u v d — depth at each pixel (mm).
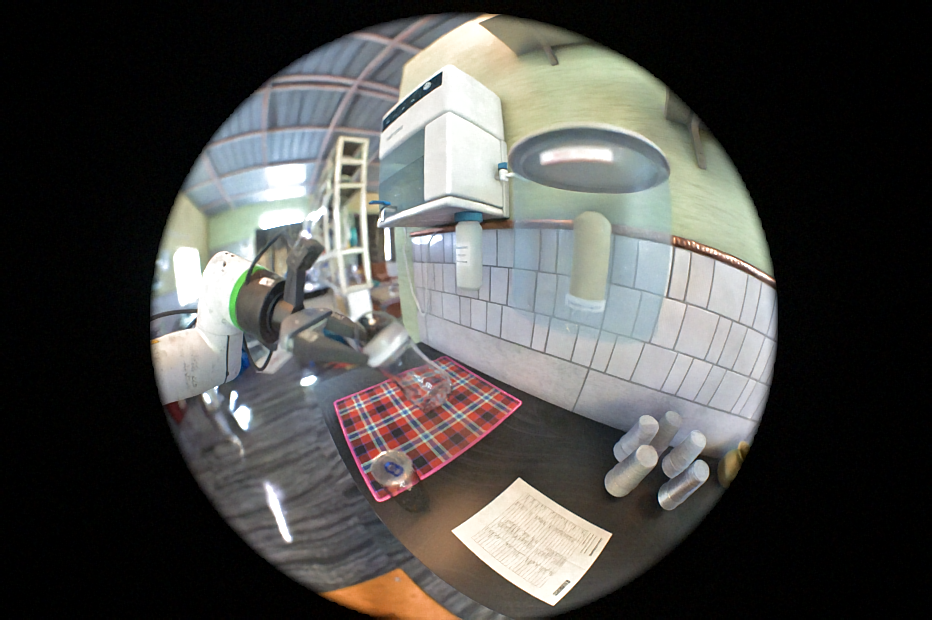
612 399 355
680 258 192
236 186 1494
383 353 219
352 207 5029
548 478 281
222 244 2194
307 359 165
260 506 318
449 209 320
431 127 247
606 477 223
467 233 363
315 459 825
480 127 277
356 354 207
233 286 132
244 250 2847
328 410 442
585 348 384
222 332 140
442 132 238
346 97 1050
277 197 3073
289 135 1279
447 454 354
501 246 457
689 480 86
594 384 384
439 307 693
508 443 378
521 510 225
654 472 200
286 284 185
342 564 254
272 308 175
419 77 369
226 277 126
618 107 135
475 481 294
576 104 190
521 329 490
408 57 622
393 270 5822
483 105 251
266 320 170
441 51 238
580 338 387
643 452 178
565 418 426
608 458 285
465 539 179
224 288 124
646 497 157
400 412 467
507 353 544
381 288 2535
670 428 197
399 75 939
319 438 993
